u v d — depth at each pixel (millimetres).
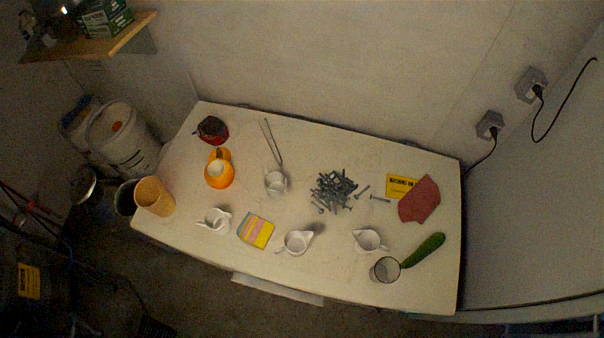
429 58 737
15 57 678
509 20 514
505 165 815
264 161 932
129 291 1364
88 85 1305
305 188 888
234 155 938
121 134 1160
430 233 828
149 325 1384
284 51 866
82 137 1203
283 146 968
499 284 668
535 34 507
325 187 865
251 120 1023
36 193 1084
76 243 1458
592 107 393
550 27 461
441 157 988
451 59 710
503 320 576
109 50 613
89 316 1205
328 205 830
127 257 1480
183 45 913
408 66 791
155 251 1530
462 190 1139
